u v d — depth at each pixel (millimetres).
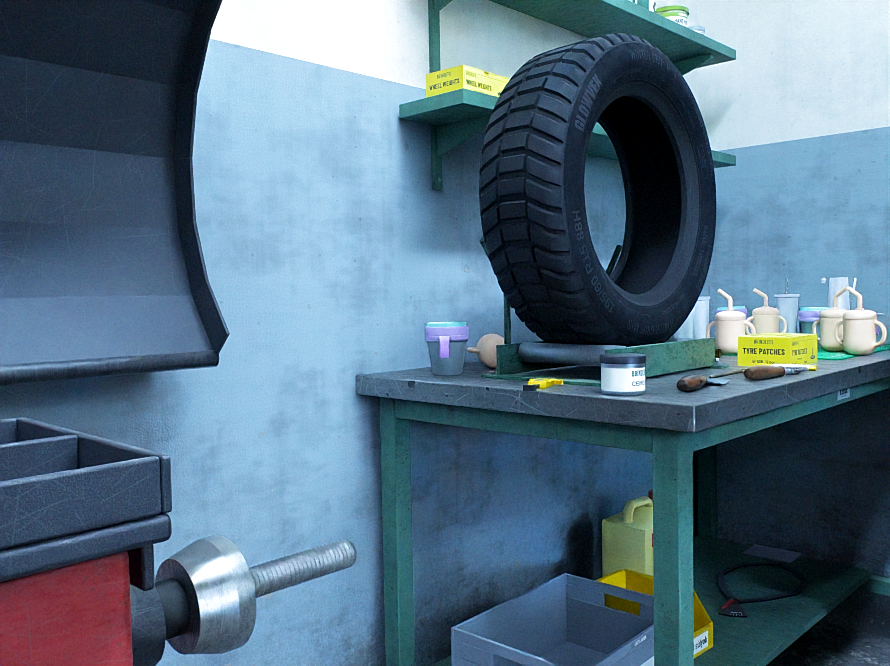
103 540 516
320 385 1609
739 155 2636
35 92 1161
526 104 1405
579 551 2271
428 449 1831
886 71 2325
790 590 2185
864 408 2409
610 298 1442
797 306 2397
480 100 1635
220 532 1455
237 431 1476
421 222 1801
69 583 521
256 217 1496
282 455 1547
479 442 1956
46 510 491
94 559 533
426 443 1826
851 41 2385
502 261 1448
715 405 1194
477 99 1628
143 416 1347
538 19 2089
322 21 1595
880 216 2354
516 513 2064
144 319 1230
